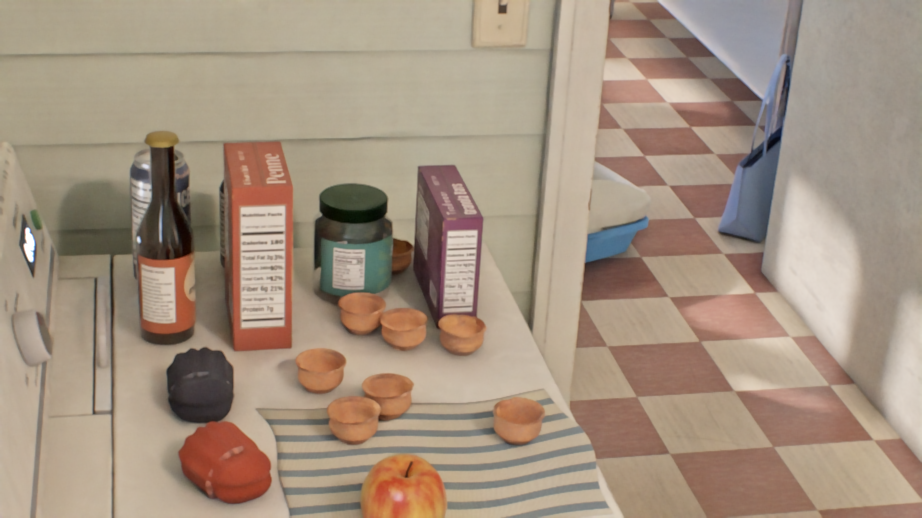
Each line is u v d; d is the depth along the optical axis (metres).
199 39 1.831
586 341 3.620
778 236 3.897
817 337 3.695
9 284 1.504
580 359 3.541
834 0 3.537
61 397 1.535
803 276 3.759
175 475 1.424
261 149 1.652
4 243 1.539
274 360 1.625
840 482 3.140
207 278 1.788
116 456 1.448
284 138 1.907
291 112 1.896
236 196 1.559
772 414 3.368
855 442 3.282
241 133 1.893
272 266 1.602
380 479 1.320
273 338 1.639
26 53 1.796
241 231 1.577
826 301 3.639
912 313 3.235
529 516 1.395
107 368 1.585
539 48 1.923
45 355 1.470
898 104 3.260
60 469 1.422
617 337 3.647
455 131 1.950
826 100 3.598
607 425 3.288
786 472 3.162
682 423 3.313
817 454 3.231
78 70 1.823
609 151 4.724
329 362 1.592
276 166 1.612
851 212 3.494
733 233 4.188
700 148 4.790
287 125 1.901
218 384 1.496
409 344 1.647
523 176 2.000
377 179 1.961
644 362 3.545
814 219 3.686
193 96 1.863
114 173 1.887
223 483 1.371
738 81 5.395
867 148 3.406
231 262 1.613
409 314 1.680
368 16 1.862
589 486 1.444
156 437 1.480
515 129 1.965
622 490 3.070
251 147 1.655
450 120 1.943
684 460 3.182
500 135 1.972
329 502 1.397
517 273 2.060
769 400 3.421
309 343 1.662
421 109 1.929
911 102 3.205
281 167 1.610
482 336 1.652
